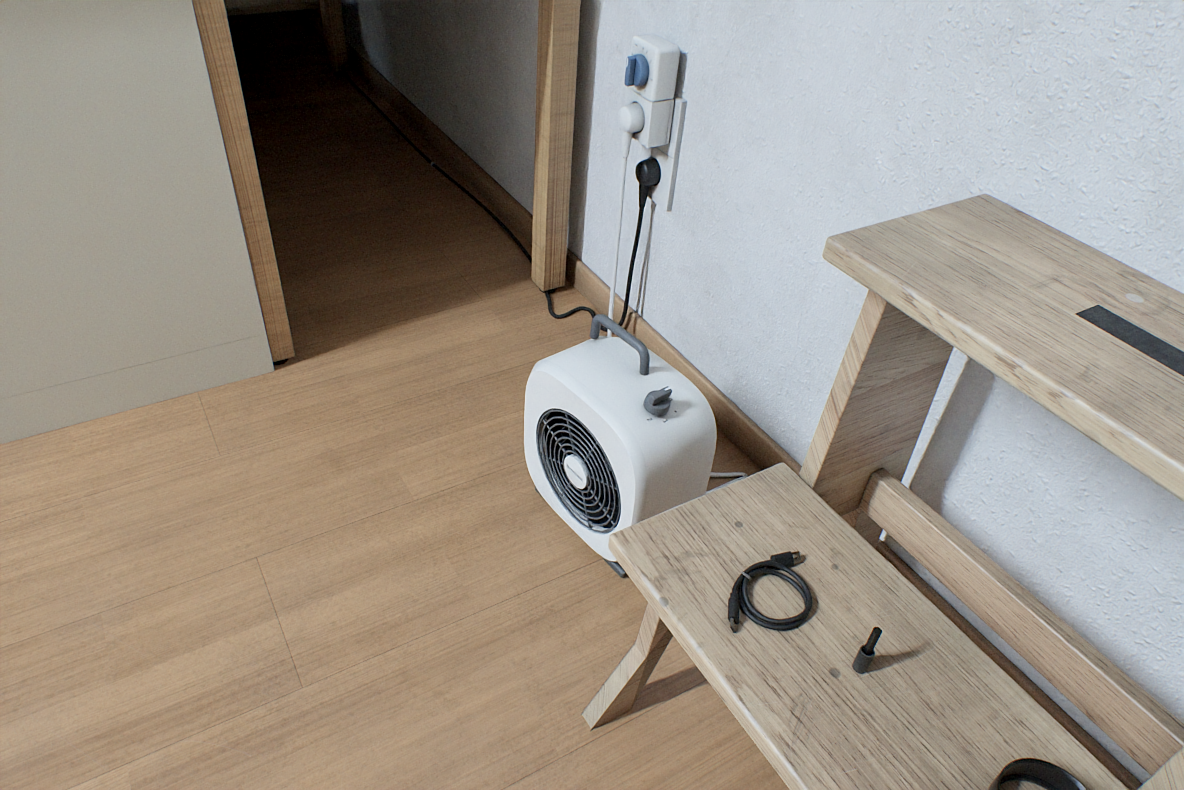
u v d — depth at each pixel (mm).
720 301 1127
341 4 2105
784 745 572
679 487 906
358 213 1636
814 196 921
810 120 894
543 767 803
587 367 915
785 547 710
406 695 853
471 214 1660
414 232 1591
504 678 874
